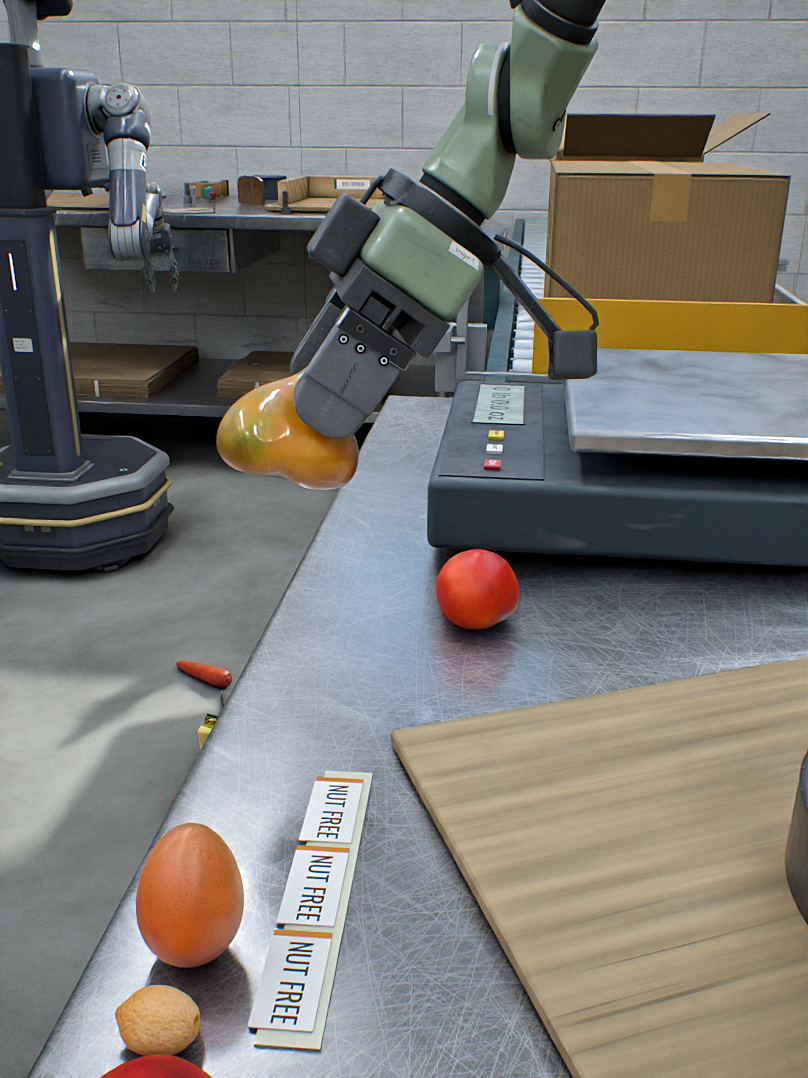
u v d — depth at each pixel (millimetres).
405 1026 386
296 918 435
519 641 671
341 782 524
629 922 424
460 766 525
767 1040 370
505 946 416
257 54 3545
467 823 482
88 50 3604
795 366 938
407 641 670
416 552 807
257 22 3506
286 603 721
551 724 561
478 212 509
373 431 1117
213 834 407
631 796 502
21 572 2677
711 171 1396
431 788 507
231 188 3731
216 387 3507
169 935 391
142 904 396
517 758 531
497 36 3437
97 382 3362
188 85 3611
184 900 390
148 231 2425
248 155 3679
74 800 1788
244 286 3865
